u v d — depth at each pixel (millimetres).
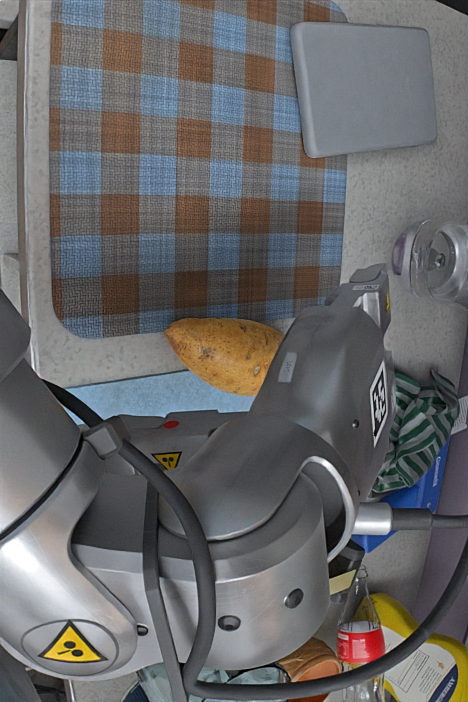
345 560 454
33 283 314
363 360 203
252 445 159
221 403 402
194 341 342
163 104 326
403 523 170
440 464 535
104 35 296
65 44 286
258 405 193
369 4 393
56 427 135
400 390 482
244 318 397
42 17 277
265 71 358
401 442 475
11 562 119
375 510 171
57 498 126
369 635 496
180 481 151
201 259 367
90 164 312
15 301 692
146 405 369
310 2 363
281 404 188
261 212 383
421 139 426
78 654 128
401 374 512
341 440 182
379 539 516
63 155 303
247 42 345
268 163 377
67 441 136
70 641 126
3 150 638
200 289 372
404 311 493
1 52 584
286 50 362
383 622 535
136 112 319
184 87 331
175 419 222
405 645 140
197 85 335
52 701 485
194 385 386
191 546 124
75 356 338
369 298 250
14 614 123
